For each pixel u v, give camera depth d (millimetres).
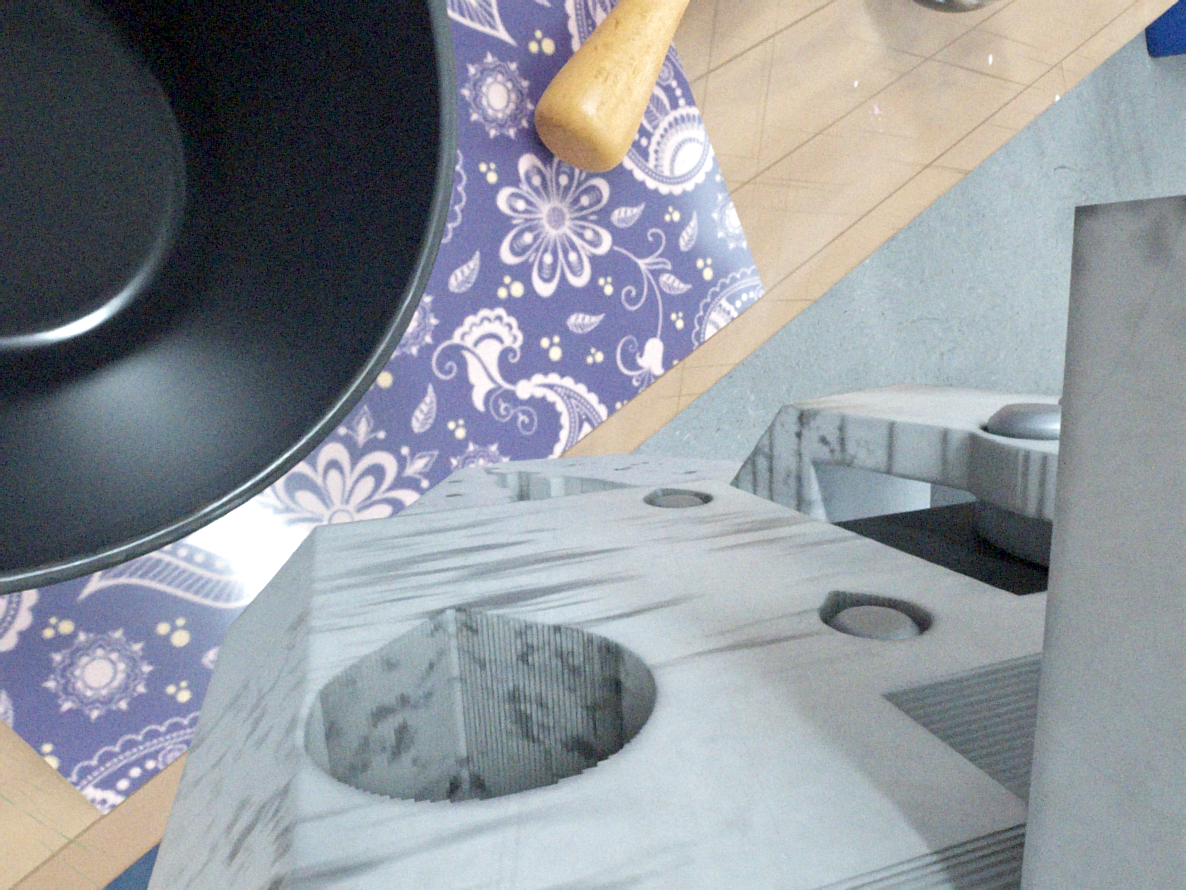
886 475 70
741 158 262
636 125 205
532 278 224
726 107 256
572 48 220
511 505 52
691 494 54
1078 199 2162
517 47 211
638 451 1430
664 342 253
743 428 1568
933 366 1891
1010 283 2028
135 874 1037
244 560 191
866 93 291
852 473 67
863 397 67
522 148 216
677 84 242
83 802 180
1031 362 2140
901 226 314
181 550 183
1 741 169
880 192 303
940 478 54
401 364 206
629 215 239
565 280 230
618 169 234
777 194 274
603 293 238
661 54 207
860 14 284
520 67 213
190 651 187
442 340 211
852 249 299
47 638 170
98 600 175
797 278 285
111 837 185
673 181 246
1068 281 2192
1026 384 2141
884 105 298
